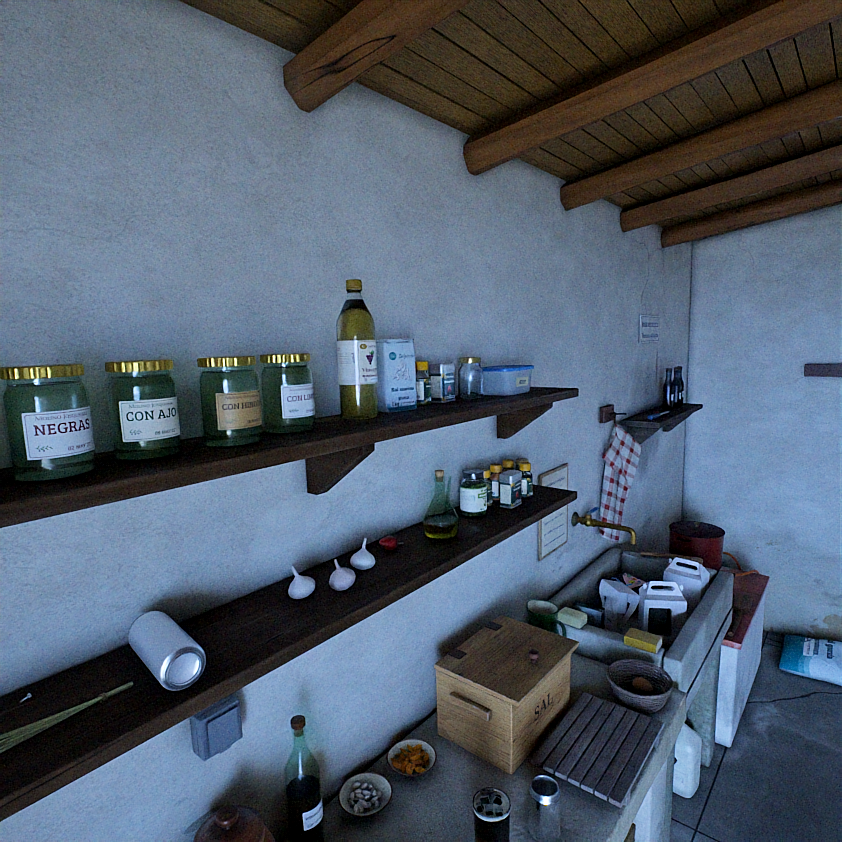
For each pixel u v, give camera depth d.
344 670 1.272
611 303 2.389
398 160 1.296
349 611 0.969
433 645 1.537
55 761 0.625
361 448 1.020
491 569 1.752
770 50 1.262
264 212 1.026
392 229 1.296
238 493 1.024
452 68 1.173
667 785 1.735
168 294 0.897
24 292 0.742
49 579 0.791
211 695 0.758
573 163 1.815
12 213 0.725
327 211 1.141
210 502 0.981
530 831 1.128
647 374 2.835
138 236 0.854
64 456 0.643
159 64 0.858
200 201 0.928
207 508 0.977
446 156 1.435
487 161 1.469
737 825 2.012
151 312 0.877
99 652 0.851
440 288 1.452
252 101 0.989
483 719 1.333
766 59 1.301
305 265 1.107
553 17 1.047
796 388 3.091
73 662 0.822
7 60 0.707
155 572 0.912
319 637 0.906
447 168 1.441
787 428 3.144
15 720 0.697
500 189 1.644
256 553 1.063
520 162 1.725
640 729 1.386
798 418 3.103
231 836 0.907
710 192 2.164
